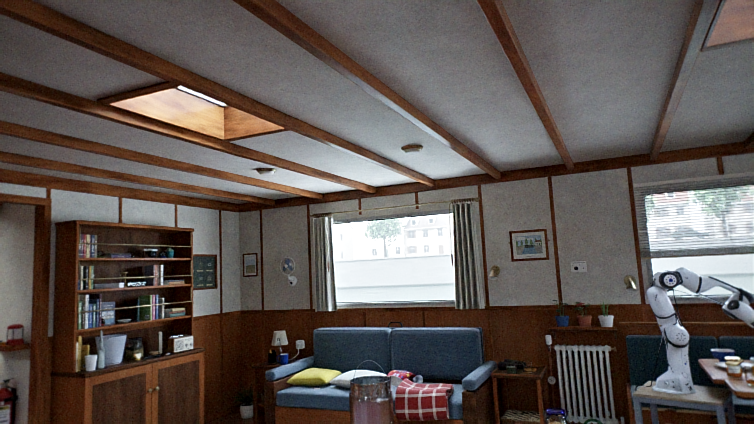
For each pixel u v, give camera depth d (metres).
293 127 2.767
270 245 5.700
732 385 2.734
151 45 1.870
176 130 2.834
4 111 2.495
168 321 4.856
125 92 2.304
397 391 3.991
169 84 2.211
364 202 5.260
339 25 1.783
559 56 2.146
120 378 3.955
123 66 2.039
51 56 1.926
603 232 4.308
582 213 4.387
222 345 5.482
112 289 4.115
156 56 1.952
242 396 5.289
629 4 1.745
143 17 1.672
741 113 3.164
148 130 2.697
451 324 4.777
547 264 4.470
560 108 2.864
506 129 3.246
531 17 1.796
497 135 3.383
